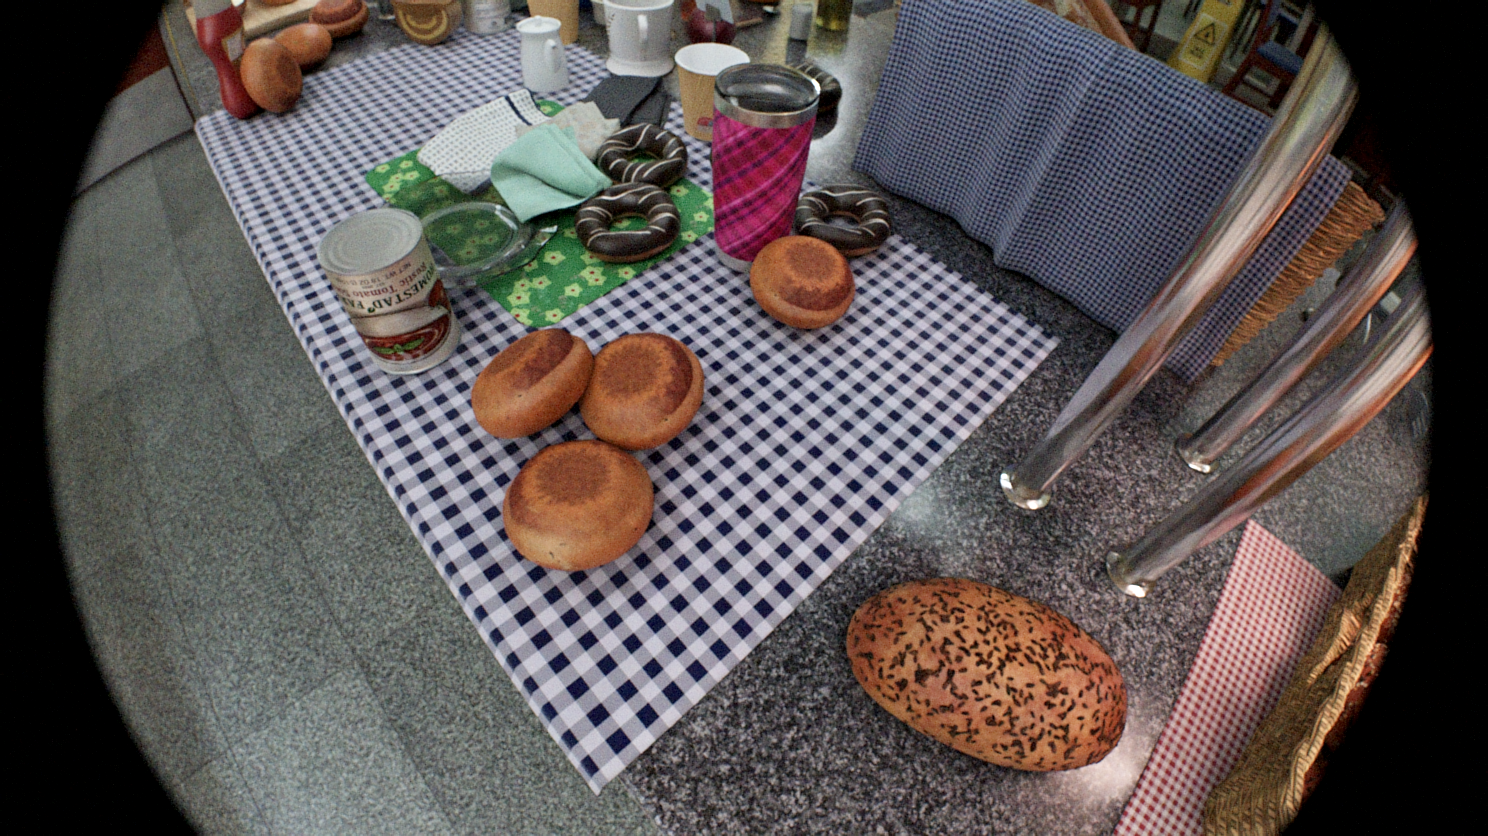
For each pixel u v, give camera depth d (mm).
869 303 597
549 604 395
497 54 893
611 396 440
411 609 1212
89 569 1158
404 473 443
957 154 628
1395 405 575
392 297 440
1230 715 371
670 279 598
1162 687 384
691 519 440
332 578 1233
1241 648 401
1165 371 572
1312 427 277
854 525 446
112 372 1509
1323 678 327
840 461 480
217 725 1021
